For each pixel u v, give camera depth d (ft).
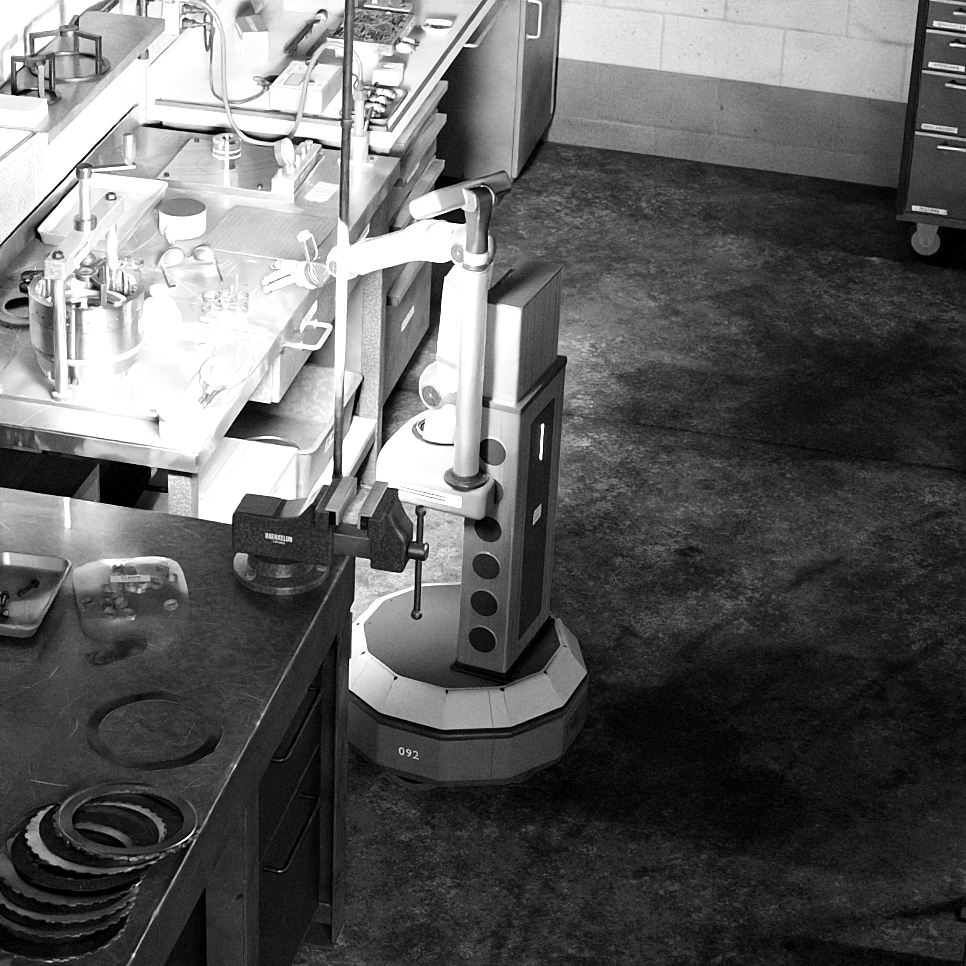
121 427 17.869
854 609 22.008
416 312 24.639
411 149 23.389
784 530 23.084
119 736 14.761
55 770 14.447
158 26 20.690
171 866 13.768
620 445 24.278
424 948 17.954
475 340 17.930
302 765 16.695
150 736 14.778
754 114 29.830
